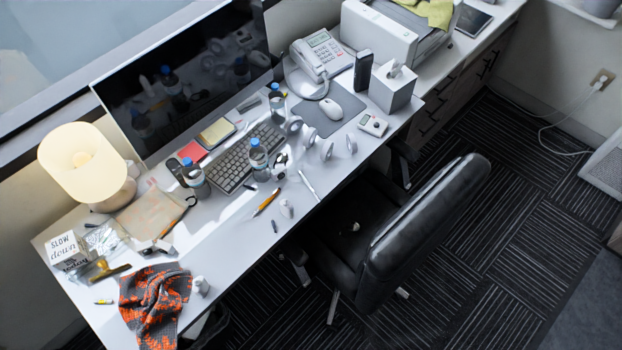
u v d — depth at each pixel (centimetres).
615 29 187.0
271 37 160.4
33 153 114.0
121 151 139.1
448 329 183.9
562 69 216.6
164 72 111.7
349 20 163.5
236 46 125.8
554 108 234.5
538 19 208.9
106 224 130.6
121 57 127.4
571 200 215.9
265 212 131.8
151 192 134.2
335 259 146.0
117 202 131.0
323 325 185.6
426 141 226.0
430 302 190.1
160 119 120.6
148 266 121.0
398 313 187.8
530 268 197.6
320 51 163.1
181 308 113.9
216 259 124.0
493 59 224.7
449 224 126.6
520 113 246.2
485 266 198.4
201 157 141.7
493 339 181.4
